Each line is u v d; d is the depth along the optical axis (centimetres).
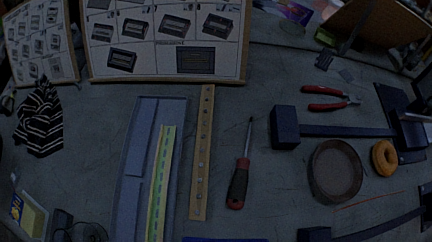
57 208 29.3
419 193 30.0
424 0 139.8
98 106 42.3
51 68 42.8
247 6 35.1
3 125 38.1
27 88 46.0
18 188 29.3
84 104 42.5
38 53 39.5
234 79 44.8
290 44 54.4
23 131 36.2
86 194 31.9
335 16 50.0
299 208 32.1
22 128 36.1
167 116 40.7
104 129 39.3
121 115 41.1
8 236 69.3
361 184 31.1
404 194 30.9
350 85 47.5
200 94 44.2
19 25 32.7
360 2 37.3
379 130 38.1
